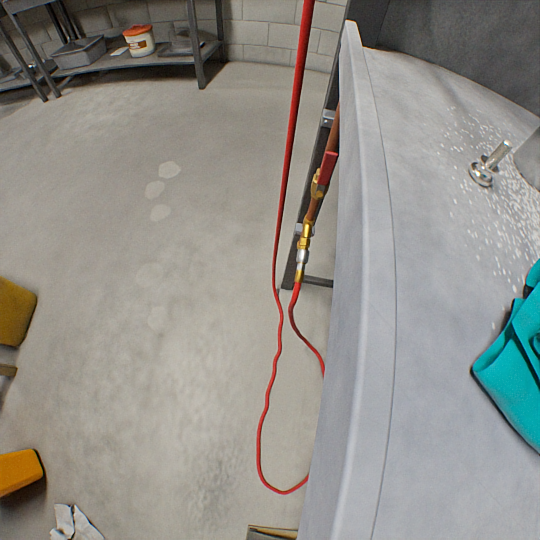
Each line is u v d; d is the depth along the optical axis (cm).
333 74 24.7
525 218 12.4
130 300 90.0
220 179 115.8
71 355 79.1
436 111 16.2
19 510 51.0
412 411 7.8
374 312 6.6
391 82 17.4
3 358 73.7
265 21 140.0
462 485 6.6
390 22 19.0
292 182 117.7
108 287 91.3
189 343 85.8
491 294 9.9
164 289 92.9
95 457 65.6
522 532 5.5
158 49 144.6
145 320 87.6
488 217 11.9
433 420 7.7
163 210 107.1
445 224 11.3
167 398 77.5
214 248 101.1
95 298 89.0
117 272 94.1
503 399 6.8
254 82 156.8
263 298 94.3
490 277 10.3
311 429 76.9
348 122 12.4
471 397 8.0
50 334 81.0
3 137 131.1
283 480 69.3
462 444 7.3
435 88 18.3
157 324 87.4
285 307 93.5
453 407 7.9
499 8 13.7
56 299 87.0
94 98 147.5
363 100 11.0
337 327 9.5
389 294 6.9
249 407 78.7
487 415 7.7
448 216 11.5
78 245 97.6
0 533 45.2
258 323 90.5
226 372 82.9
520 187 13.7
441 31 18.1
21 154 122.1
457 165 13.5
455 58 20.1
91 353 80.5
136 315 88.0
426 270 10.1
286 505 65.7
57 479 59.5
